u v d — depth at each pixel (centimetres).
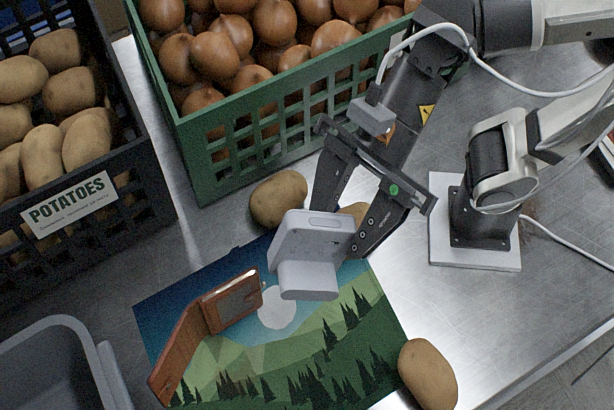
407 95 61.5
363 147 64.6
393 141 62.2
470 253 90.6
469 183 82.8
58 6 96.2
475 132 82.6
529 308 88.2
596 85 71.0
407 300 88.5
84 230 84.3
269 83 81.2
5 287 89.0
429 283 89.7
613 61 107.9
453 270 90.6
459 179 96.1
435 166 98.4
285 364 84.3
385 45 88.0
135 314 87.3
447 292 89.1
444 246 91.1
